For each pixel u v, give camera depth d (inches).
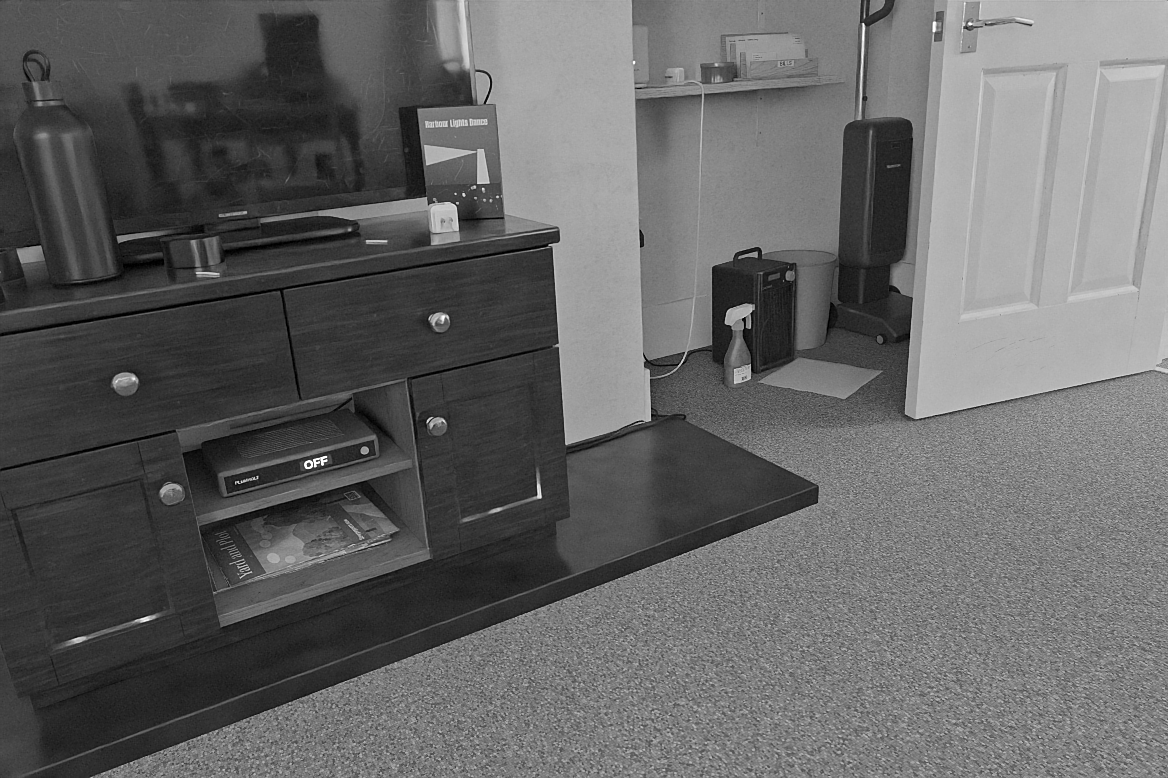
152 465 48.14
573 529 66.40
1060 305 87.58
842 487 73.88
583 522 67.33
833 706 49.18
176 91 53.63
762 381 98.86
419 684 52.89
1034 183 82.16
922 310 82.18
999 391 88.28
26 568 46.35
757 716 48.76
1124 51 80.86
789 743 46.72
